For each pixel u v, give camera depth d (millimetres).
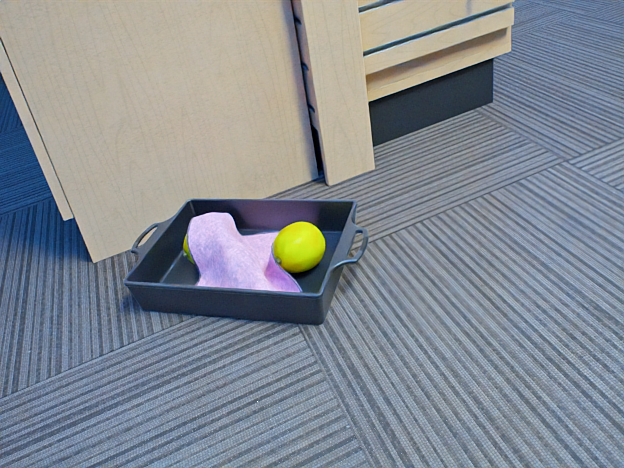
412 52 1157
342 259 842
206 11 967
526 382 686
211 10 970
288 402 727
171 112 1015
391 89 1196
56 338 916
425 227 976
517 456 613
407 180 1111
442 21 1153
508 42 1260
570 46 1510
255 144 1101
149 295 899
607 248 851
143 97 986
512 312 782
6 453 745
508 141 1163
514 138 1168
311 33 1000
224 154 1085
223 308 866
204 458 682
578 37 1551
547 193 992
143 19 936
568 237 887
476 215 977
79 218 1031
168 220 1028
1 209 1338
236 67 1026
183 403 757
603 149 1073
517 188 1021
